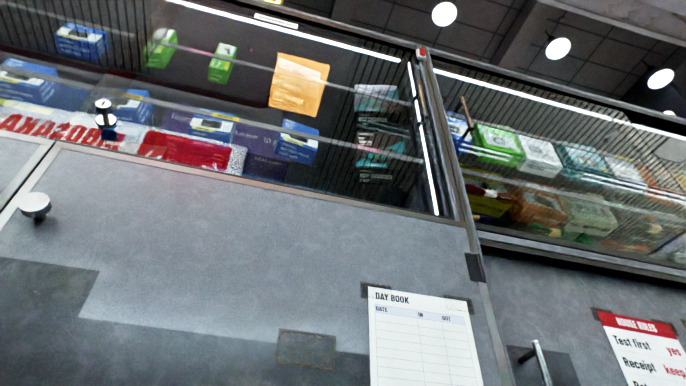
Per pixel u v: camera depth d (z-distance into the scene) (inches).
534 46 366.42
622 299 28.79
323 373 18.27
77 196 20.83
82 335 16.67
